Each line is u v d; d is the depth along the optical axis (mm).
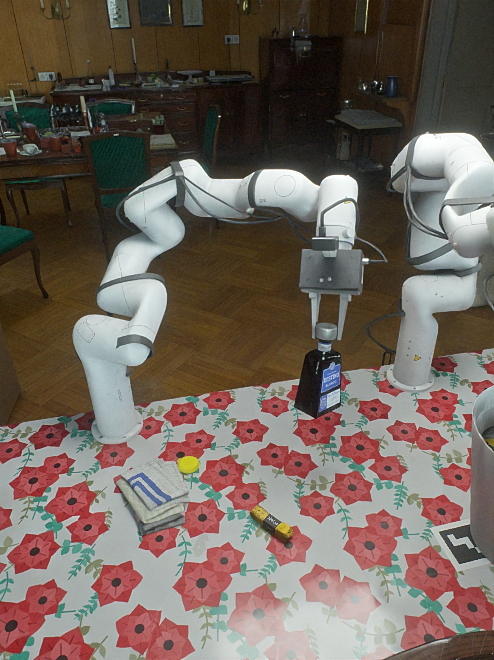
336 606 912
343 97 6094
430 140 1029
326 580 953
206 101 5797
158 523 1046
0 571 978
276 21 6043
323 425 1300
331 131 6406
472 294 1273
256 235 4399
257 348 2968
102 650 856
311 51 5881
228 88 5798
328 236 954
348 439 1257
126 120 4225
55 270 3881
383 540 1021
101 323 1125
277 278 3712
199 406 1368
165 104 5729
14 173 3693
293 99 6105
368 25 5287
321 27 6188
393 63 4870
